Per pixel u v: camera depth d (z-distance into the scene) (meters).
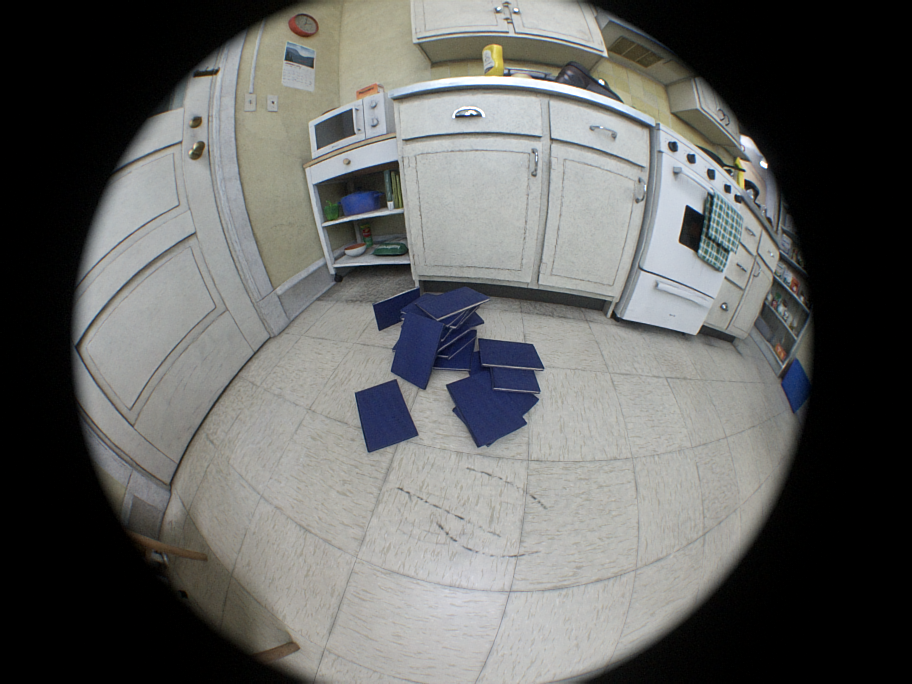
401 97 0.384
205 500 0.227
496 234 0.682
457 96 0.362
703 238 0.305
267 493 0.322
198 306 0.427
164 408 0.261
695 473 0.219
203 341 0.462
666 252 0.449
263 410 0.519
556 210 0.564
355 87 0.589
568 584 0.166
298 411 0.527
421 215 0.692
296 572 0.185
